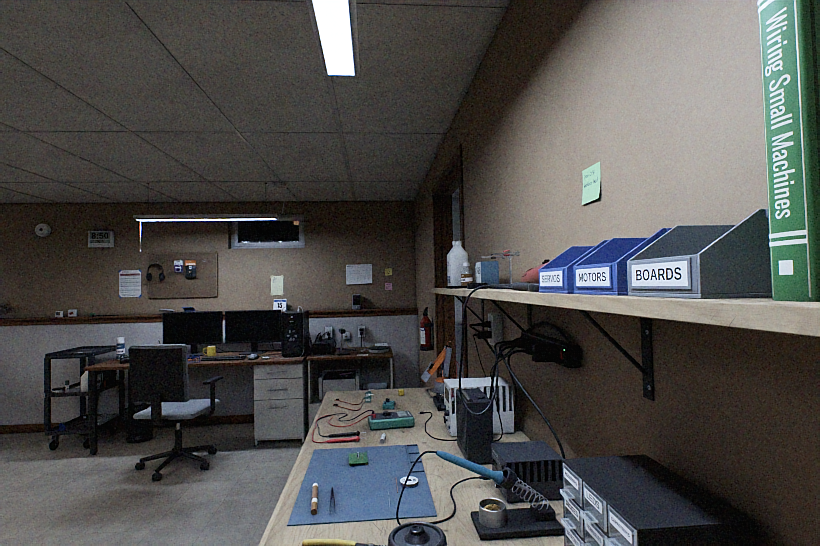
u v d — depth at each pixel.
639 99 0.760
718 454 0.599
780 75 0.303
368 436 1.365
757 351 0.535
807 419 0.474
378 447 1.262
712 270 0.362
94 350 4.118
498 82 1.588
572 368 1.039
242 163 3.238
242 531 2.455
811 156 0.289
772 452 0.517
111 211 4.548
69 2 1.393
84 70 1.825
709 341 0.612
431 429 1.418
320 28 1.021
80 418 4.208
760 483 0.534
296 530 0.845
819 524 0.463
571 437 1.051
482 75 1.810
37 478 3.211
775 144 0.307
